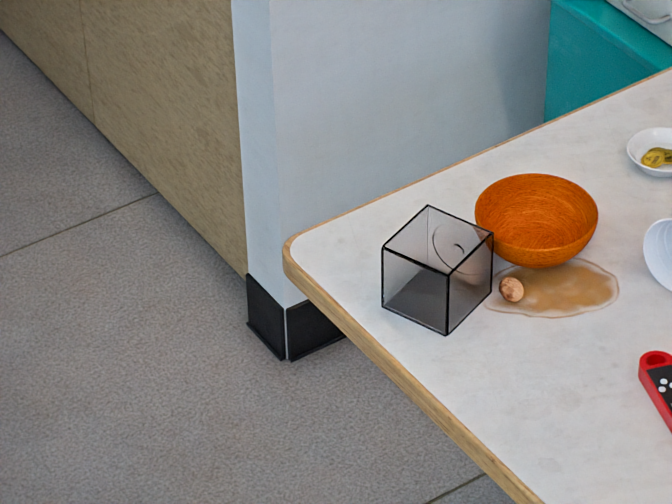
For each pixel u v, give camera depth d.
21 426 2.821
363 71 2.680
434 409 1.792
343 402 2.846
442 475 2.732
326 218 2.799
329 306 1.902
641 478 1.712
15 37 3.534
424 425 2.807
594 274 1.918
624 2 2.436
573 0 2.520
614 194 2.015
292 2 2.538
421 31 2.703
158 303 3.019
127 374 2.900
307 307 2.869
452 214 1.995
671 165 2.043
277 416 2.827
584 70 2.679
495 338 1.852
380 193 2.836
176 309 3.008
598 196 2.013
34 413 2.841
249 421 2.820
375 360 1.859
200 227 3.112
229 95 2.819
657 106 2.130
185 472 2.746
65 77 3.388
